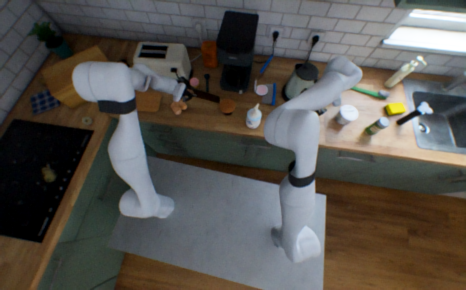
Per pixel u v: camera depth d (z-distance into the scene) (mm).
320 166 1470
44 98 1173
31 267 843
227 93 1187
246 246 857
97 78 397
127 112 450
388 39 1064
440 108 1283
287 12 1013
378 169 1327
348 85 524
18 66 1154
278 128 392
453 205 1784
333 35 1092
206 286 1559
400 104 1105
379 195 1822
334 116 1121
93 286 1237
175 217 905
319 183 1869
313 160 412
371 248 1655
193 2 1043
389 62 1198
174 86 844
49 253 879
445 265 1604
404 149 1041
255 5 1006
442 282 1560
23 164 1018
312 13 998
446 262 1612
